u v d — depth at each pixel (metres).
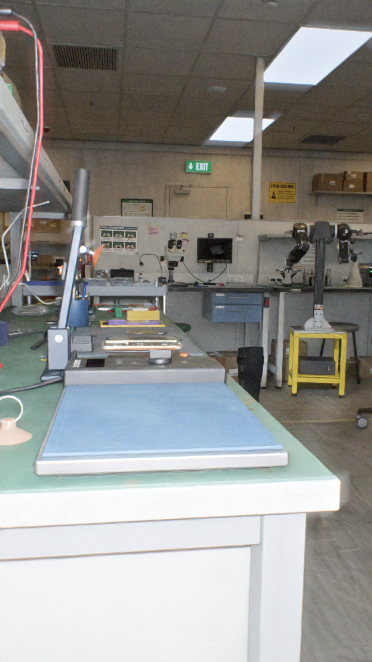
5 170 1.129
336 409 3.509
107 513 0.423
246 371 3.166
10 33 3.980
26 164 0.954
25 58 4.467
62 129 6.857
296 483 0.443
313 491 0.445
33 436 0.540
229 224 4.465
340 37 3.953
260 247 4.483
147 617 0.514
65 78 4.943
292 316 4.634
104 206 7.606
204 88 5.174
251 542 0.470
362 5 3.479
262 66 4.346
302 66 4.542
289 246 4.557
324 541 1.833
